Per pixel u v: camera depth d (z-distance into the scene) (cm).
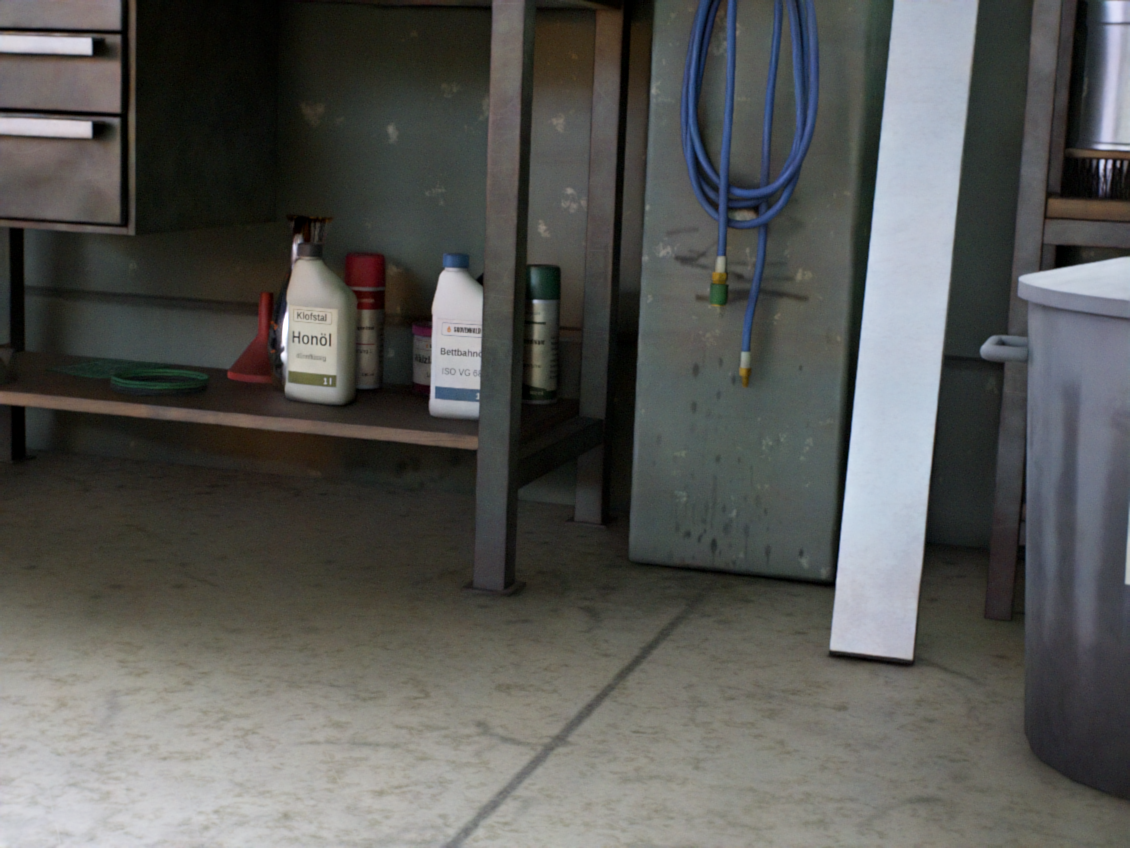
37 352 320.8
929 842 168.2
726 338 258.8
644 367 262.9
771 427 258.7
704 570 265.7
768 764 186.8
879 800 178.1
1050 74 233.3
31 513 284.0
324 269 276.9
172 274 322.2
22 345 321.7
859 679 216.6
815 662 222.7
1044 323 183.3
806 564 260.0
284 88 311.0
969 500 287.0
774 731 197.0
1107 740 181.3
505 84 238.0
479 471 246.7
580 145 297.2
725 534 262.9
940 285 225.1
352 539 275.7
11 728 188.2
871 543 224.9
